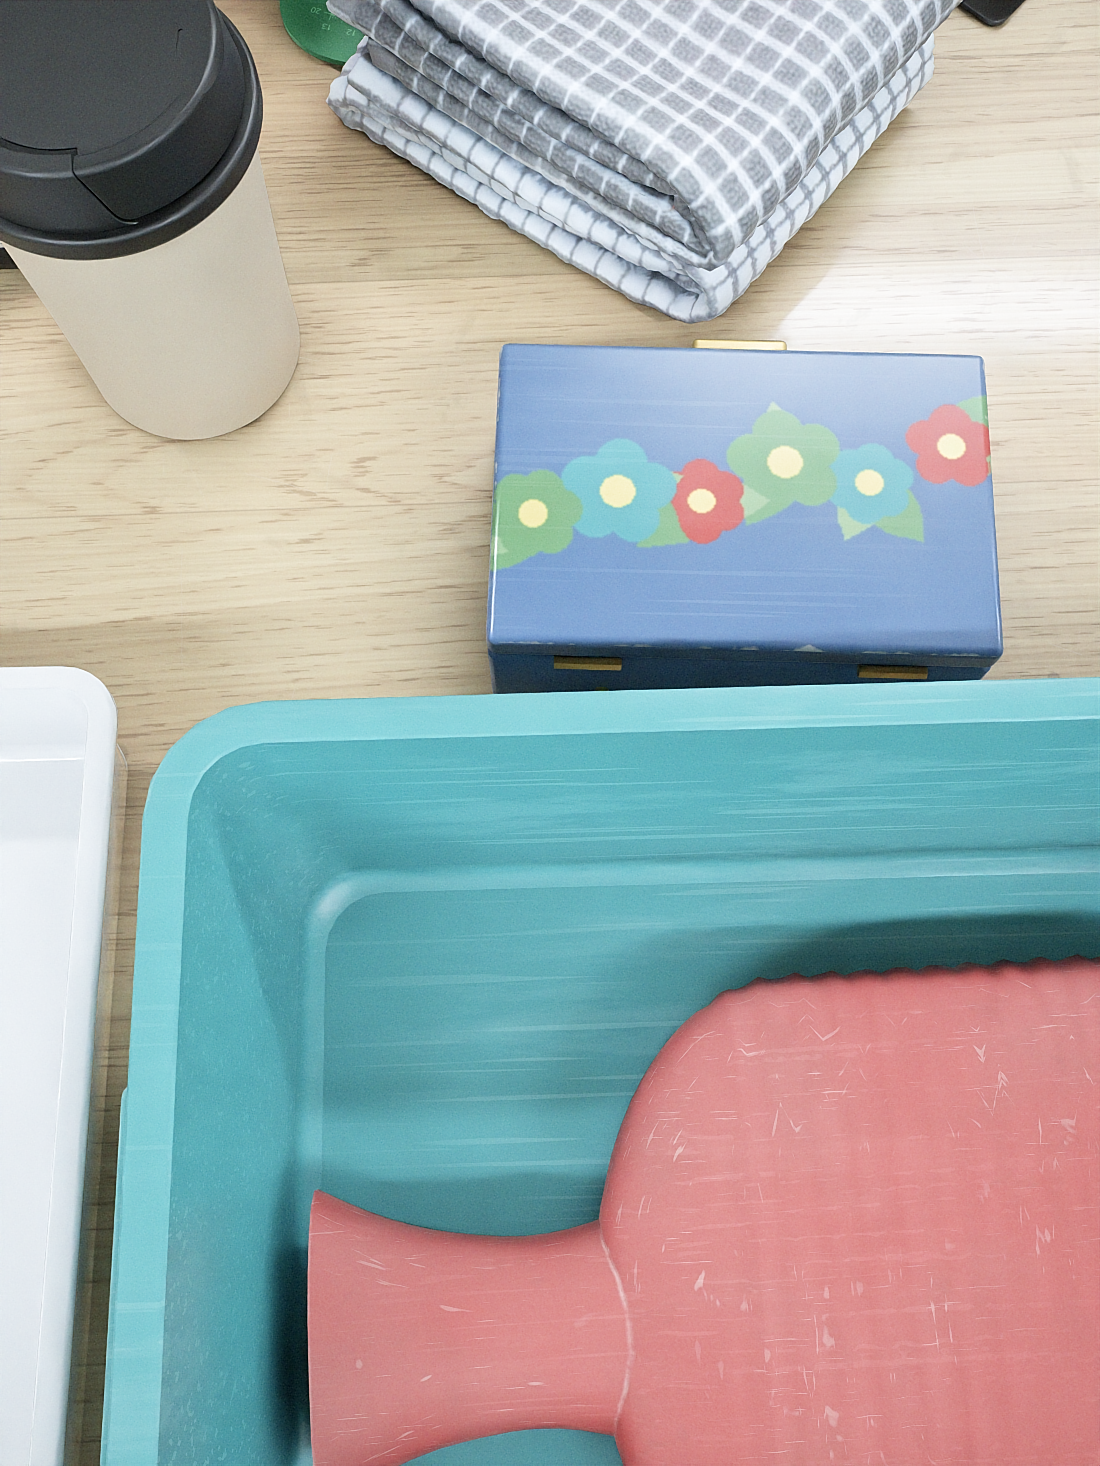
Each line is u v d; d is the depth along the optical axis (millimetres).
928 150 532
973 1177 374
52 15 377
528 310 513
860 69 465
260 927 398
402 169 531
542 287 516
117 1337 311
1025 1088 382
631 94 447
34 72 372
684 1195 376
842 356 437
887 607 413
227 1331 352
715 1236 372
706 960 439
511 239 522
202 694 471
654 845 431
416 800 391
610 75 451
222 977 364
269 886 407
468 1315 372
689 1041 394
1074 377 503
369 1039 432
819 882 445
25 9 378
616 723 351
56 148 364
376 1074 429
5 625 478
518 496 424
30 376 506
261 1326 378
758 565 417
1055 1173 374
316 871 434
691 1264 371
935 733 357
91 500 492
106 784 410
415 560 484
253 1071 384
